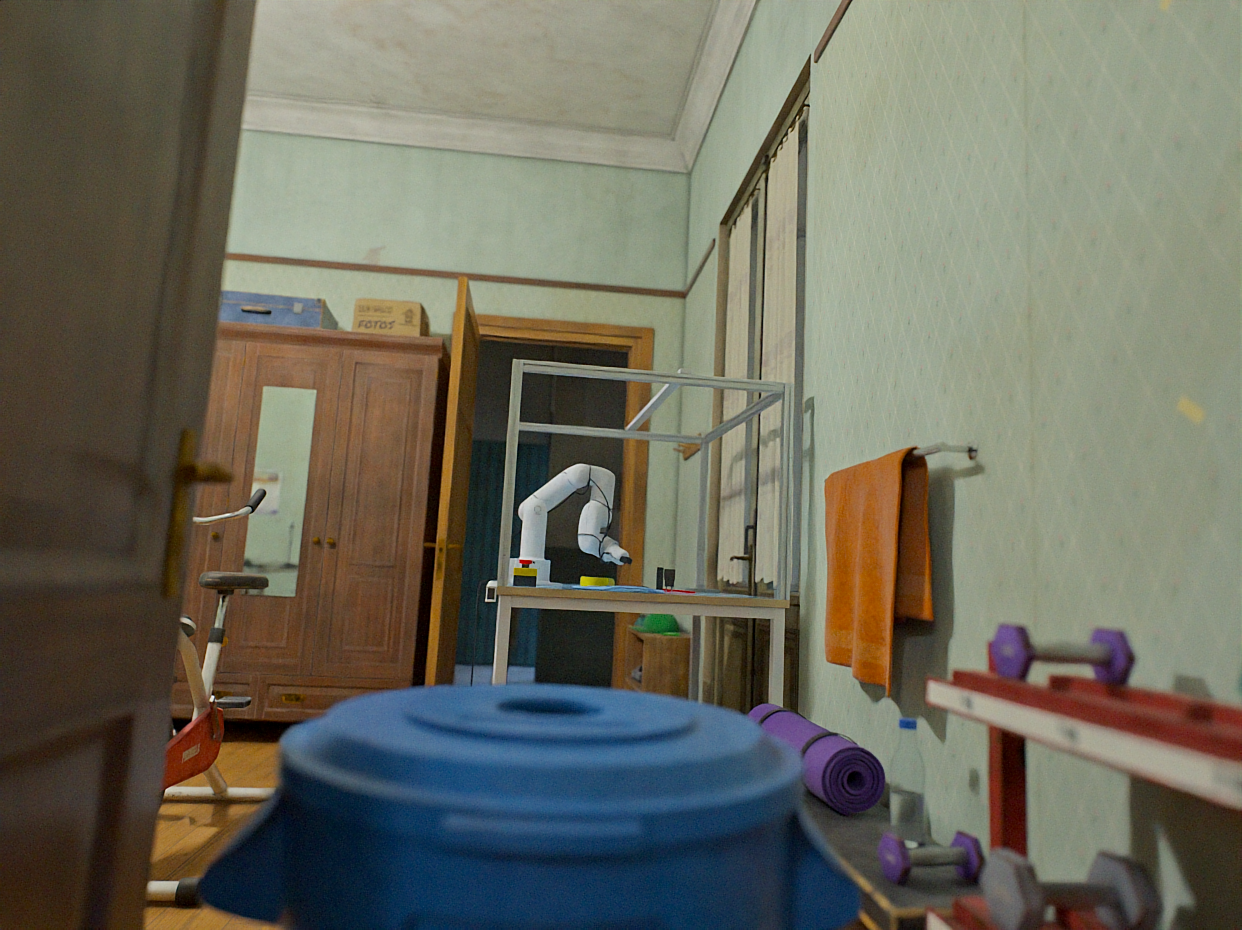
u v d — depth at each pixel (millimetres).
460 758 717
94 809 854
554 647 6193
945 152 1755
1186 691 1023
